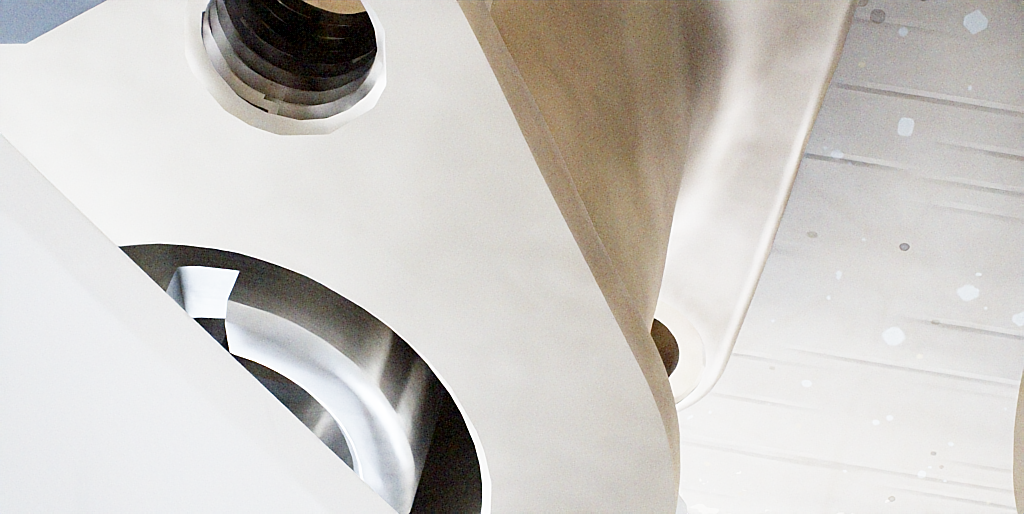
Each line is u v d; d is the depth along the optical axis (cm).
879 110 20.6
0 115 13.2
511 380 13.8
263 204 13.3
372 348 14.4
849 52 20.2
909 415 23.3
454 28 12.2
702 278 20.1
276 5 13.6
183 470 8.6
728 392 23.6
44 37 12.8
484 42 12.4
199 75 12.8
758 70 18.6
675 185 17.0
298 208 13.2
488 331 13.6
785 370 23.2
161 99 12.9
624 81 15.9
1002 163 20.8
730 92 18.6
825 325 22.6
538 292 13.3
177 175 13.2
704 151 19.0
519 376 13.8
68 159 13.3
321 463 10.0
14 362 7.8
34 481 7.6
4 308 7.8
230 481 9.0
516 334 13.5
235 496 9.0
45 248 8.3
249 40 13.3
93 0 12.1
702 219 19.7
